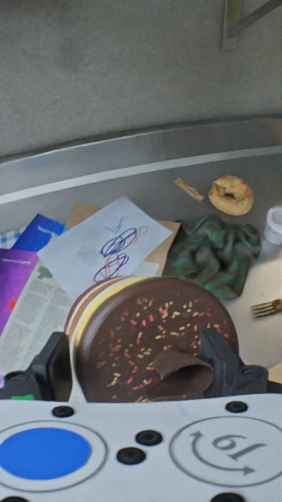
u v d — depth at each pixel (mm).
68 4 381
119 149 645
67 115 568
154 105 593
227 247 590
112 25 431
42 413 75
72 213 648
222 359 119
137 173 701
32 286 567
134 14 420
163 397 134
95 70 499
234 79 566
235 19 442
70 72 491
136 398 145
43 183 675
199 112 629
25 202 673
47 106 539
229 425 67
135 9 412
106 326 143
